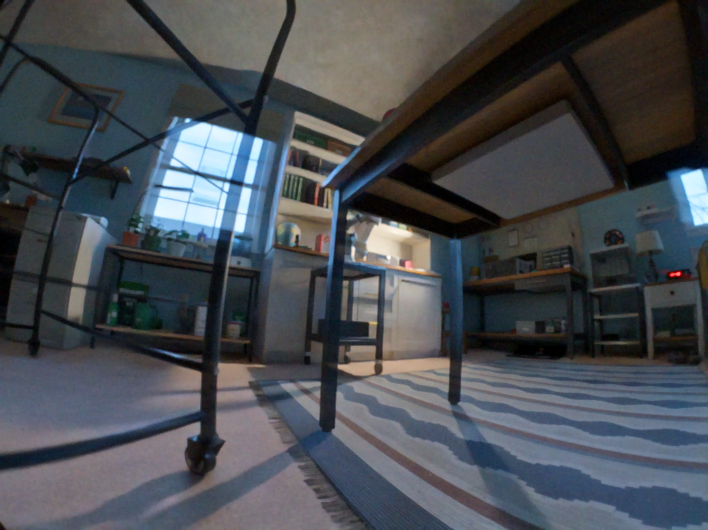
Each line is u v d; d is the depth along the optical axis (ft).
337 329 2.315
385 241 9.204
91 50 4.554
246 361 5.202
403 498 1.201
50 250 2.467
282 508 1.059
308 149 7.287
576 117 1.248
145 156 5.521
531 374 4.645
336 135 7.816
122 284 4.529
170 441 1.485
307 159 7.165
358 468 1.526
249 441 1.769
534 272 7.668
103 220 4.096
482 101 1.199
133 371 2.935
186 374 3.404
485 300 11.590
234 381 3.494
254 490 1.172
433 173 2.189
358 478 1.402
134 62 5.360
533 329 8.038
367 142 1.969
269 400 2.833
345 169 2.352
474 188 2.211
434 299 8.154
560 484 1.142
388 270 7.324
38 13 2.633
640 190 6.501
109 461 1.014
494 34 0.996
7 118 3.201
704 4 0.295
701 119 0.904
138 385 2.456
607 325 7.059
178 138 6.390
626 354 6.071
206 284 6.055
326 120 8.784
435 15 4.909
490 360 7.037
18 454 0.361
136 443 1.313
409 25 5.251
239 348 6.201
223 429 1.893
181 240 5.741
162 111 5.827
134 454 1.183
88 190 4.651
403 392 3.620
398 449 1.832
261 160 7.727
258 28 5.261
